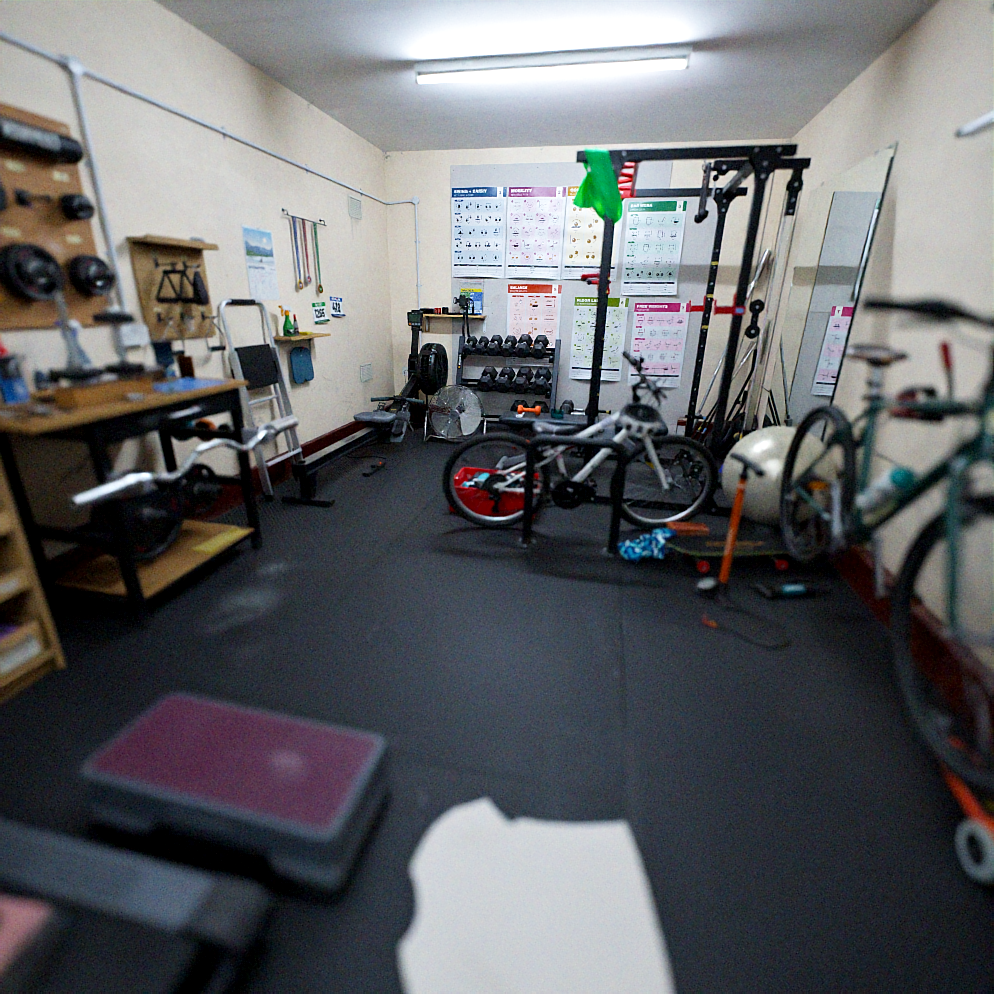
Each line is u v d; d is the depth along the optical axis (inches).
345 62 117.86
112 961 35.83
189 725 52.57
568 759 59.25
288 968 40.27
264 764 48.34
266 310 131.53
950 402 50.23
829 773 58.23
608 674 72.97
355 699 67.38
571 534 116.72
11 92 74.37
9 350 77.16
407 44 108.85
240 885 40.23
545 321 196.46
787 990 39.65
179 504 91.67
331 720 63.95
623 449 99.91
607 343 194.28
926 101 90.27
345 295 171.97
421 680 71.00
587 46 107.94
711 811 53.55
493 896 45.21
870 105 111.38
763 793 55.66
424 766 57.94
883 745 62.14
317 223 149.89
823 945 42.50
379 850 49.02
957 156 80.35
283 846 43.63
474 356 207.05
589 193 113.80
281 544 108.89
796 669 74.85
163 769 47.65
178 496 91.16
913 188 91.75
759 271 175.27
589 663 75.11
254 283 127.85
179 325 106.20
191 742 50.59
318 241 153.63
